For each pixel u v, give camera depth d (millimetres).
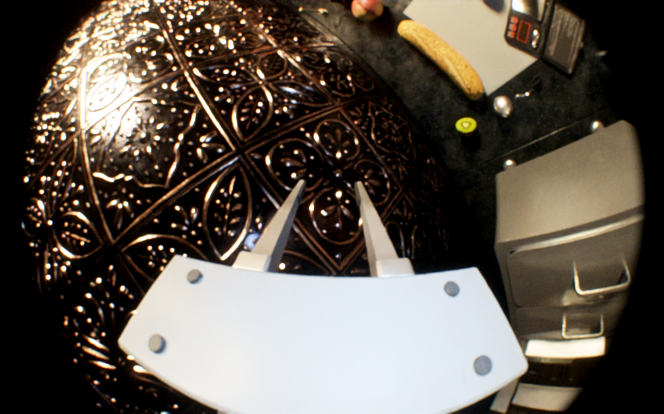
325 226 236
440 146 449
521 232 158
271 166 221
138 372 63
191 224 158
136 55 129
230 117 209
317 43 360
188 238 153
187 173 166
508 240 170
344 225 251
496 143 325
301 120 262
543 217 137
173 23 172
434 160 442
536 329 161
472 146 379
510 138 289
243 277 51
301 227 217
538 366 762
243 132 214
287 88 266
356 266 243
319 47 357
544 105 182
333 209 246
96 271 75
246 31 260
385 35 338
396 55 362
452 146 422
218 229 171
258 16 296
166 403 63
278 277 53
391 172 331
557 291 115
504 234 183
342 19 363
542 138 222
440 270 335
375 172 310
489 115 301
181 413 66
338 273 228
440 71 321
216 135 193
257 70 248
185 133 171
